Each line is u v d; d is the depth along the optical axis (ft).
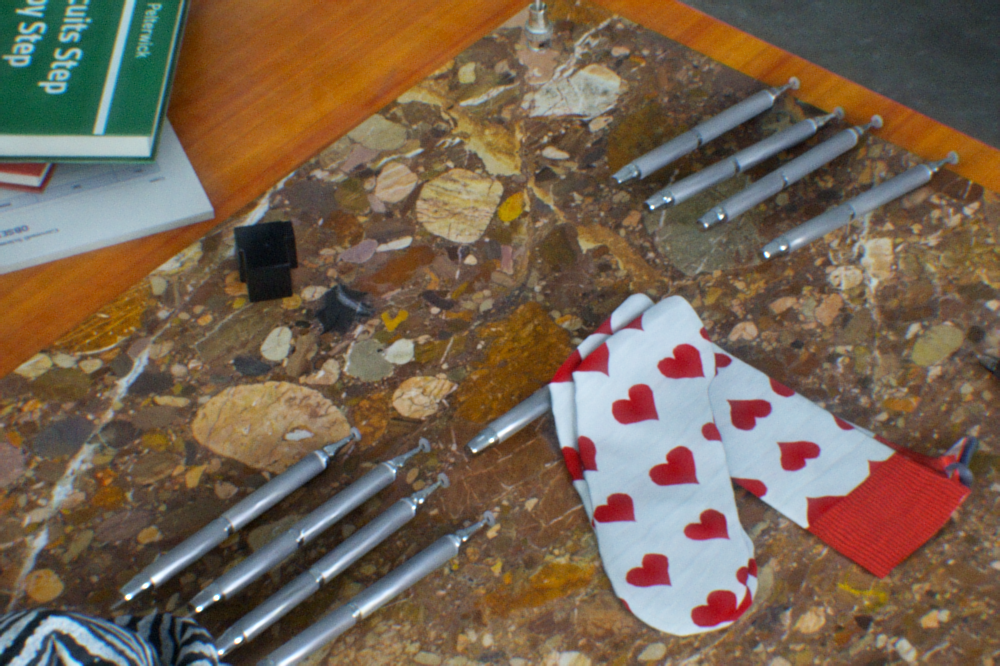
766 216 4.397
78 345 4.208
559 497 3.950
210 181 4.500
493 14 4.823
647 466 3.971
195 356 4.185
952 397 4.083
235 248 4.368
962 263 4.304
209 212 4.421
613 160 4.510
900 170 4.476
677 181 4.467
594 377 4.041
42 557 3.884
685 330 4.140
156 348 4.200
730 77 4.667
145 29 4.619
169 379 4.148
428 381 4.133
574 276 4.301
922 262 4.308
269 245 4.247
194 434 4.060
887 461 3.965
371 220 4.411
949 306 4.231
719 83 4.656
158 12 4.654
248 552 3.883
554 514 3.925
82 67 4.545
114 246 4.385
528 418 4.017
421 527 3.912
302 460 3.970
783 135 4.484
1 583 3.849
